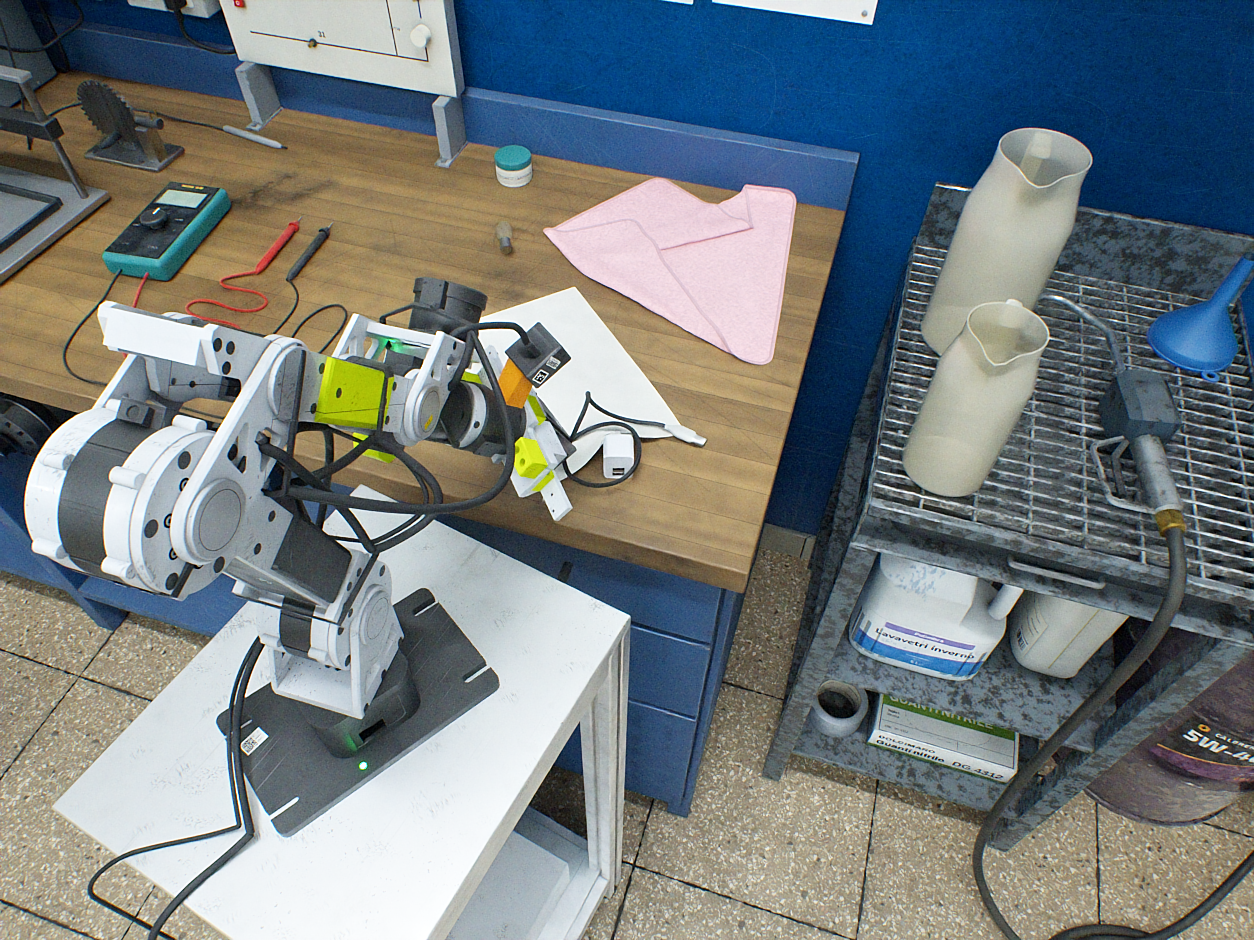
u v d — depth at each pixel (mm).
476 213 1273
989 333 1177
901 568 1161
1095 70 1067
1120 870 1559
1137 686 1426
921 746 1485
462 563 845
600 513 930
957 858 1570
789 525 1923
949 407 1086
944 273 1265
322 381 509
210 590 1723
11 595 1904
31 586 1919
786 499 1860
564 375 1060
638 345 1096
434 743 732
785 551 1975
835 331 1486
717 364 1075
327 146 1385
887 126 1197
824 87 1184
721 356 1084
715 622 1006
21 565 1758
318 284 1168
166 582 415
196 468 414
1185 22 1001
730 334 1107
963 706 1272
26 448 1867
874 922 1503
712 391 1046
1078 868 1560
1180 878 1551
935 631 1209
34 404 1850
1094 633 1193
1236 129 1067
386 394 578
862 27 1112
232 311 1133
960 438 1058
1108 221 1184
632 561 931
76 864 1555
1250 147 1077
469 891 695
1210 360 1116
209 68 1442
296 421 470
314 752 716
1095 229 1197
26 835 1586
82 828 687
